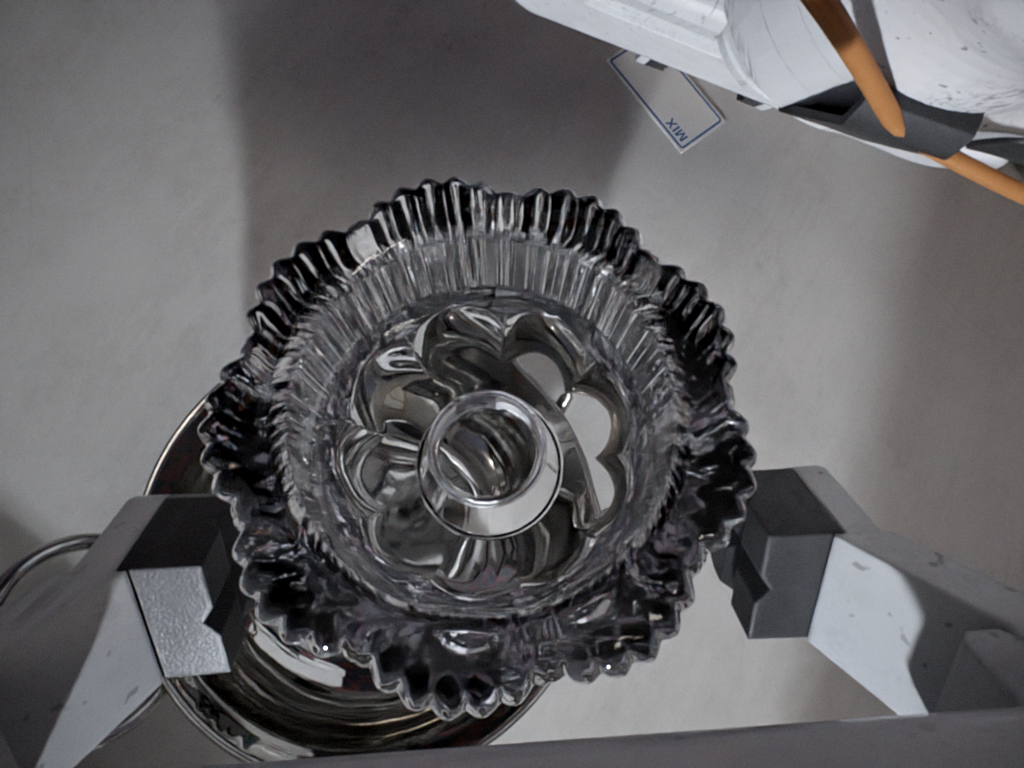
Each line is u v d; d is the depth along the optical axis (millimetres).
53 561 292
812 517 84
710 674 333
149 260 325
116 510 301
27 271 314
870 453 373
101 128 333
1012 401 397
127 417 309
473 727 266
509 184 366
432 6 380
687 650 334
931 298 401
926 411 385
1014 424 394
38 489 297
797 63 165
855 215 403
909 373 388
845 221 401
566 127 380
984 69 129
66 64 336
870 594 79
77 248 320
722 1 210
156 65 344
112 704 77
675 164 387
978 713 50
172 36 349
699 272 376
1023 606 69
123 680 77
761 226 390
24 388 304
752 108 405
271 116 350
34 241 317
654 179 383
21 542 292
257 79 353
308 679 287
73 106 333
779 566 83
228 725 249
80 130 331
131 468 305
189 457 270
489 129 371
